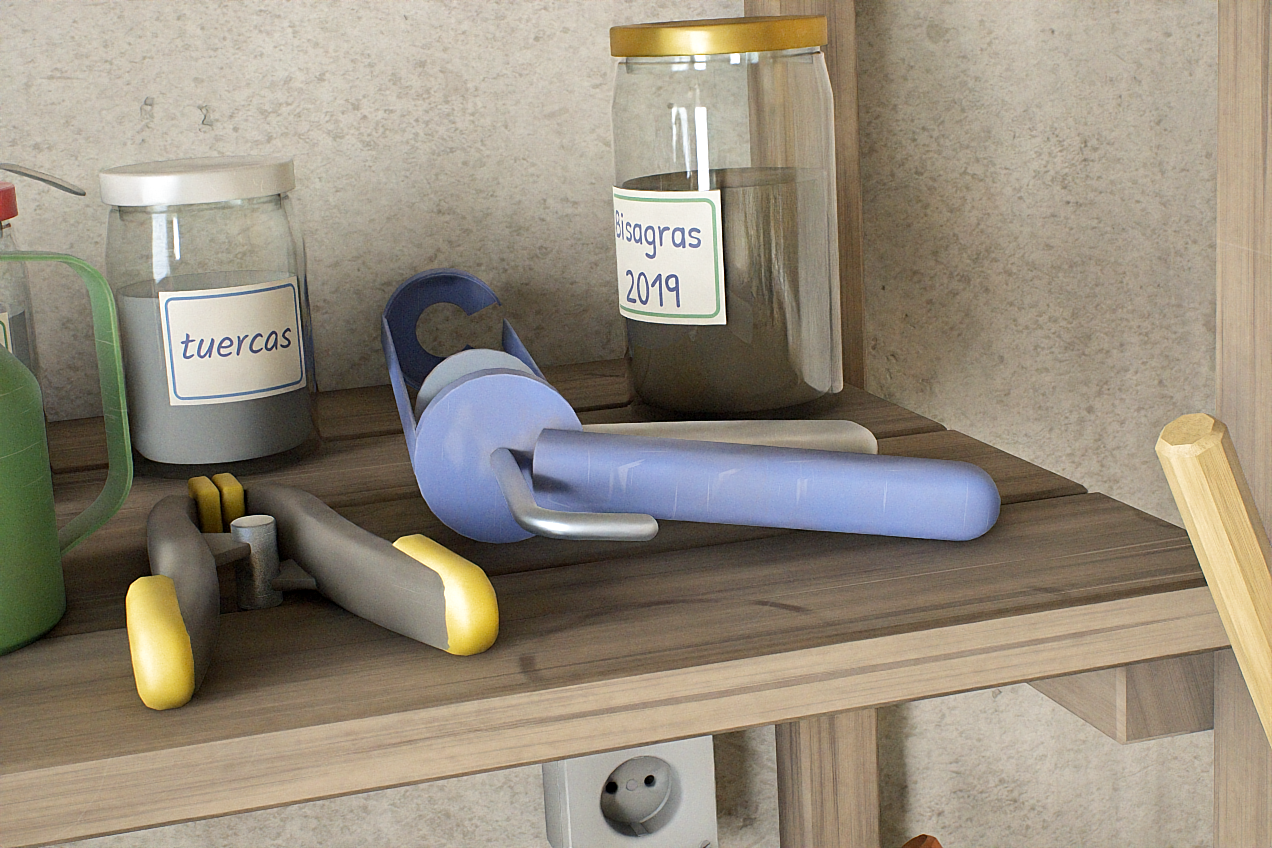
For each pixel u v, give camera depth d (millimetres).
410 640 548
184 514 610
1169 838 1091
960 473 605
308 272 898
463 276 862
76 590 613
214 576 554
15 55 846
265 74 877
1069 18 983
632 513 559
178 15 863
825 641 531
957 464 613
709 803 953
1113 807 1076
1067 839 1071
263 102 879
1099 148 1001
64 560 647
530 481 635
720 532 636
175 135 871
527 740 511
